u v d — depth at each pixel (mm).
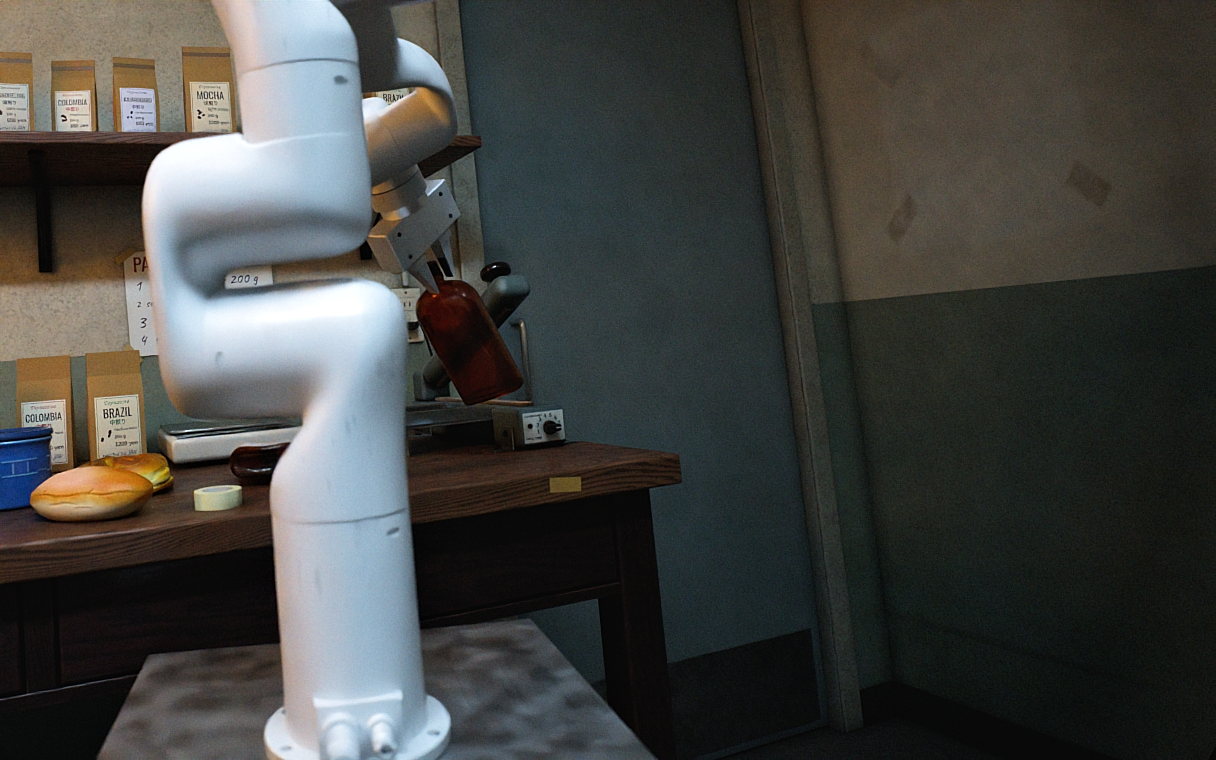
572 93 2005
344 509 504
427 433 1503
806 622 2031
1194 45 1425
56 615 900
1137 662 1543
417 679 518
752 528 2014
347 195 523
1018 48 1721
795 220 2125
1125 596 1566
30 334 1525
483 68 1935
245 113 536
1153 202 1504
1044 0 1667
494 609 976
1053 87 1660
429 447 1323
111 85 1629
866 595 2062
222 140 542
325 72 516
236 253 539
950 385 1895
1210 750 1377
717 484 1997
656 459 1032
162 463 1060
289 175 514
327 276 1719
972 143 1824
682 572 1935
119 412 1331
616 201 2005
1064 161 1648
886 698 2032
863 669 2031
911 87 1955
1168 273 1485
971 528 1859
